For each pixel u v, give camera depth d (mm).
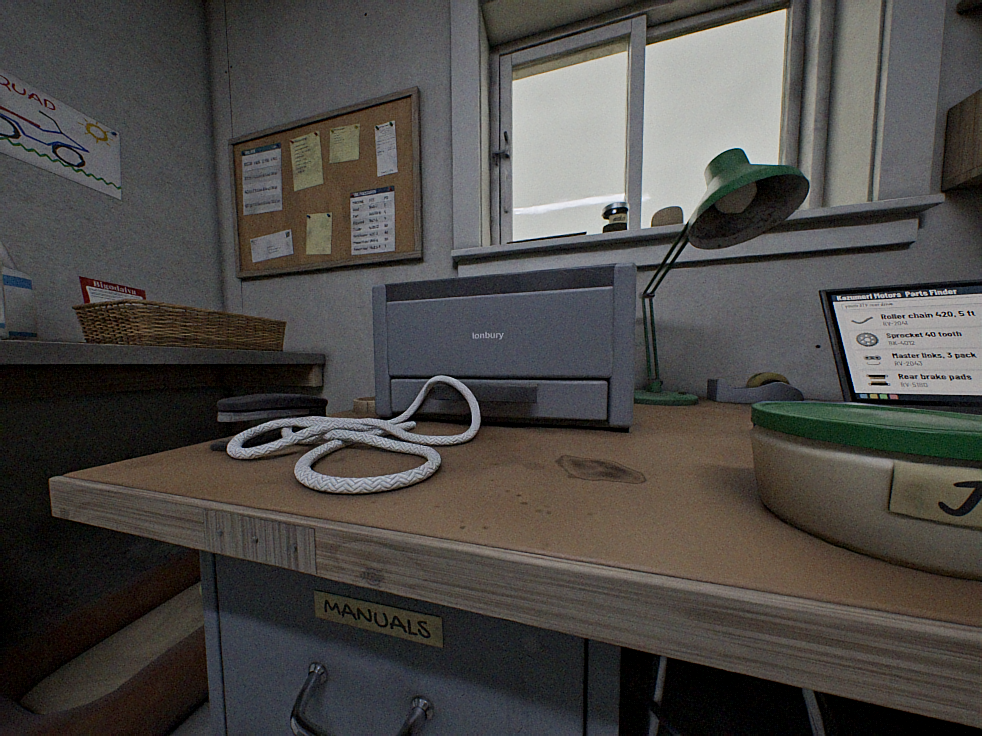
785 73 783
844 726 600
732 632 110
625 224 764
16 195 702
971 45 576
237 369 1077
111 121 851
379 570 151
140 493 201
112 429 857
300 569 165
